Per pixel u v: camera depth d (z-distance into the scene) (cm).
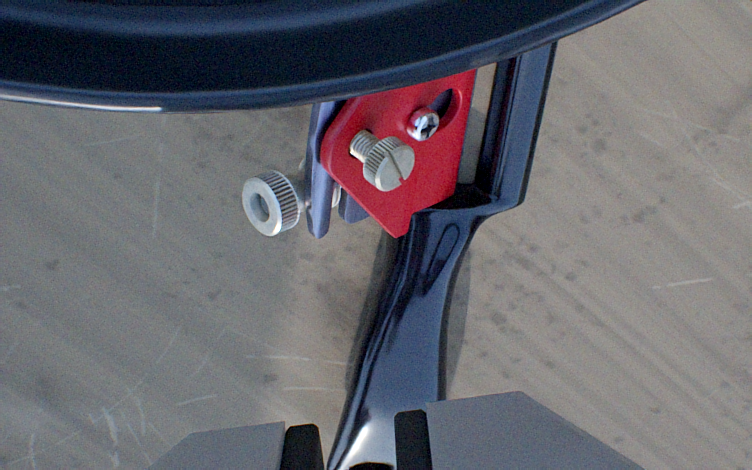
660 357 34.0
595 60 29.7
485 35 7.7
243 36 8.3
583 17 7.6
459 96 29.3
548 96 30.2
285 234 32.3
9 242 32.6
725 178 31.2
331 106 27.4
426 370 32.5
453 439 8.8
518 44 7.7
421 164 29.5
